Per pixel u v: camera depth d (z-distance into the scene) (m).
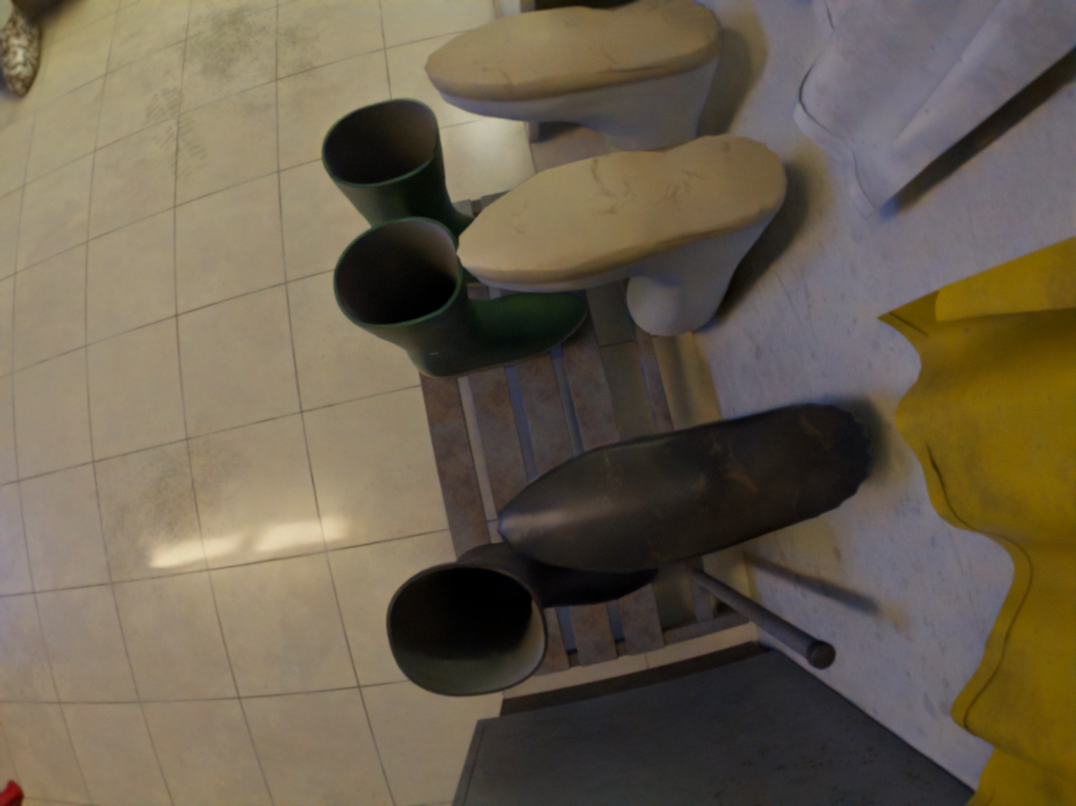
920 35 0.229
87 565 0.928
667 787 0.515
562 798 0.536
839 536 0.574
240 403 0.971
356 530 0.944
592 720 0.731
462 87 0.488
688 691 0.755
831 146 0.345
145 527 0.940
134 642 0.910
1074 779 0.179
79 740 0.877
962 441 0.272
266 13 1.090
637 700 0.767
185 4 1.103
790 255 0.562
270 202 1.022
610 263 0.454
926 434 0.303
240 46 1.077
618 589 0.773
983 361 0.272
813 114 0.332
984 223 0.287
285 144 1.039
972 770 0.352
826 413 0.412
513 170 1.028
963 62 0.212
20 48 1.014
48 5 1.117
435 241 0.575
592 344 0.893
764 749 0.539
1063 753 0.188
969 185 0.290
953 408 0.277
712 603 0.929
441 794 0.882
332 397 0.973
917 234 0.355
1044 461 0.212
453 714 0.903
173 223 1.019
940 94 0.236
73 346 0.986
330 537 0.942
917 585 0.432
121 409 0.969
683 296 0.626
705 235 0.450
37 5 1.096
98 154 1.046
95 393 0.973
